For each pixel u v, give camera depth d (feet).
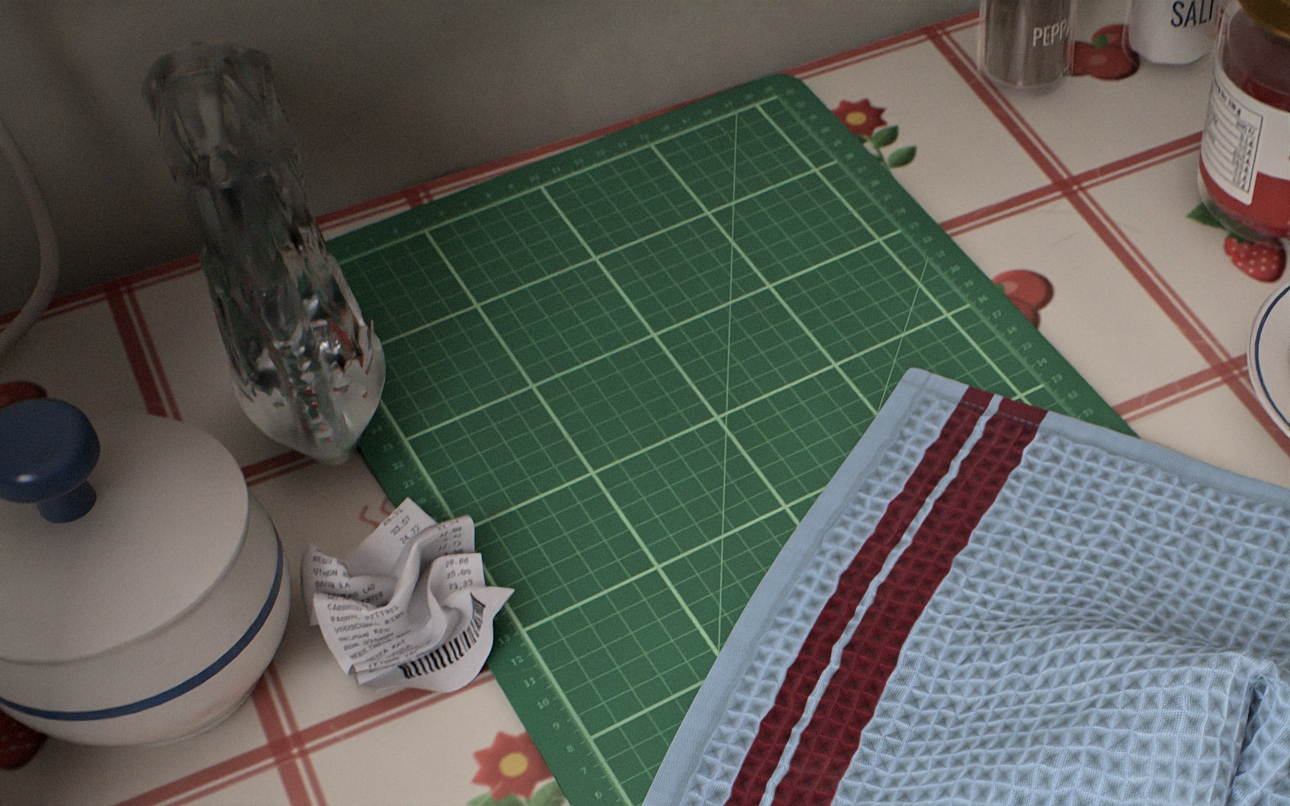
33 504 1.510
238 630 1.561
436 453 1.877
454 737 1.676
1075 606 1.725
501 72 2.165
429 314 2.002
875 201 2.130
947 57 2.317
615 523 1.824
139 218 2.071
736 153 2.179
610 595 1.768
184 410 1.922
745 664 1.710
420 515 1.779
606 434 1.897
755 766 1.641
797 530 1.811
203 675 1.548
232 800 1.632
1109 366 1.984
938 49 2.327
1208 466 1.871
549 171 2.153
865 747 1.655
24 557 1.481
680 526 1.823
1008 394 1.942
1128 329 2.020
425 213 2.104
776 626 1.738
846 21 2.367
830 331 1.996
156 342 1.983
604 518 1.827
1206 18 2.254
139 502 1.518
